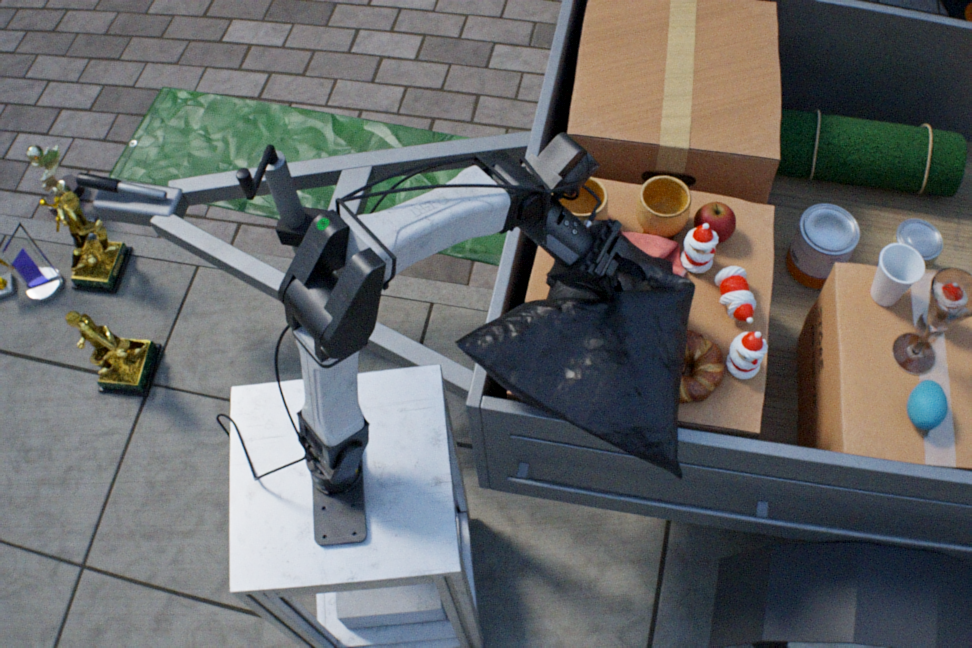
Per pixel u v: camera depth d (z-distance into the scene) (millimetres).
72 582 1899
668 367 1198
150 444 2062
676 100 1547
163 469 2030
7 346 2214
